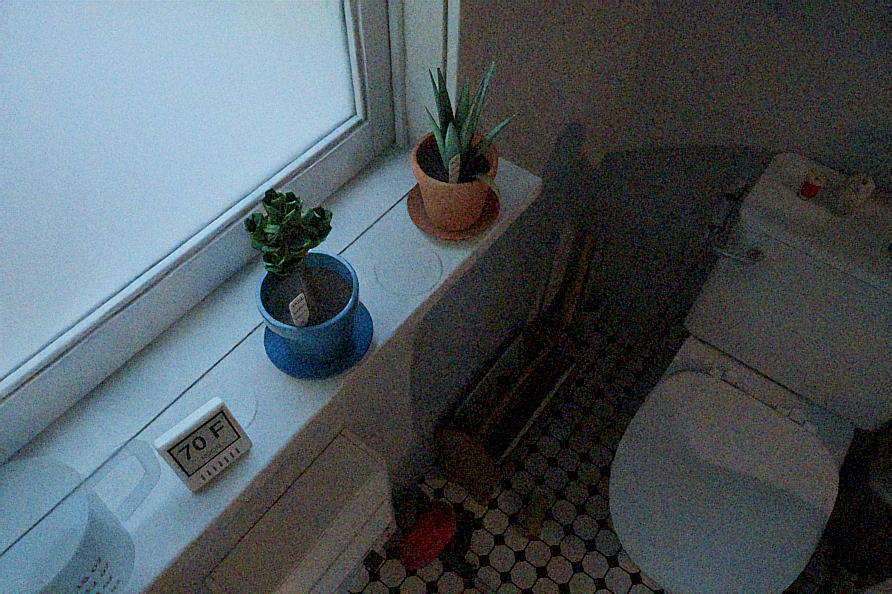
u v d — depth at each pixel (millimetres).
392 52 743
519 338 1572
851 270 1054
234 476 593
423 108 791
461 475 1523
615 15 1079
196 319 690
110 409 627
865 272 1041
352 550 1112
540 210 1293
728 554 1114
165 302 658
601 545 1535
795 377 1297
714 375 1320
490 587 1444
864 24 1012
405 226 775
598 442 1686
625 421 1723
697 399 1283
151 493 582
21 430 591
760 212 1106
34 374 576
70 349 593
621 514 1153
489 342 1491
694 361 1388
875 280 1039
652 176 1460
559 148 1193
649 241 1597
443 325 1171
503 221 787
